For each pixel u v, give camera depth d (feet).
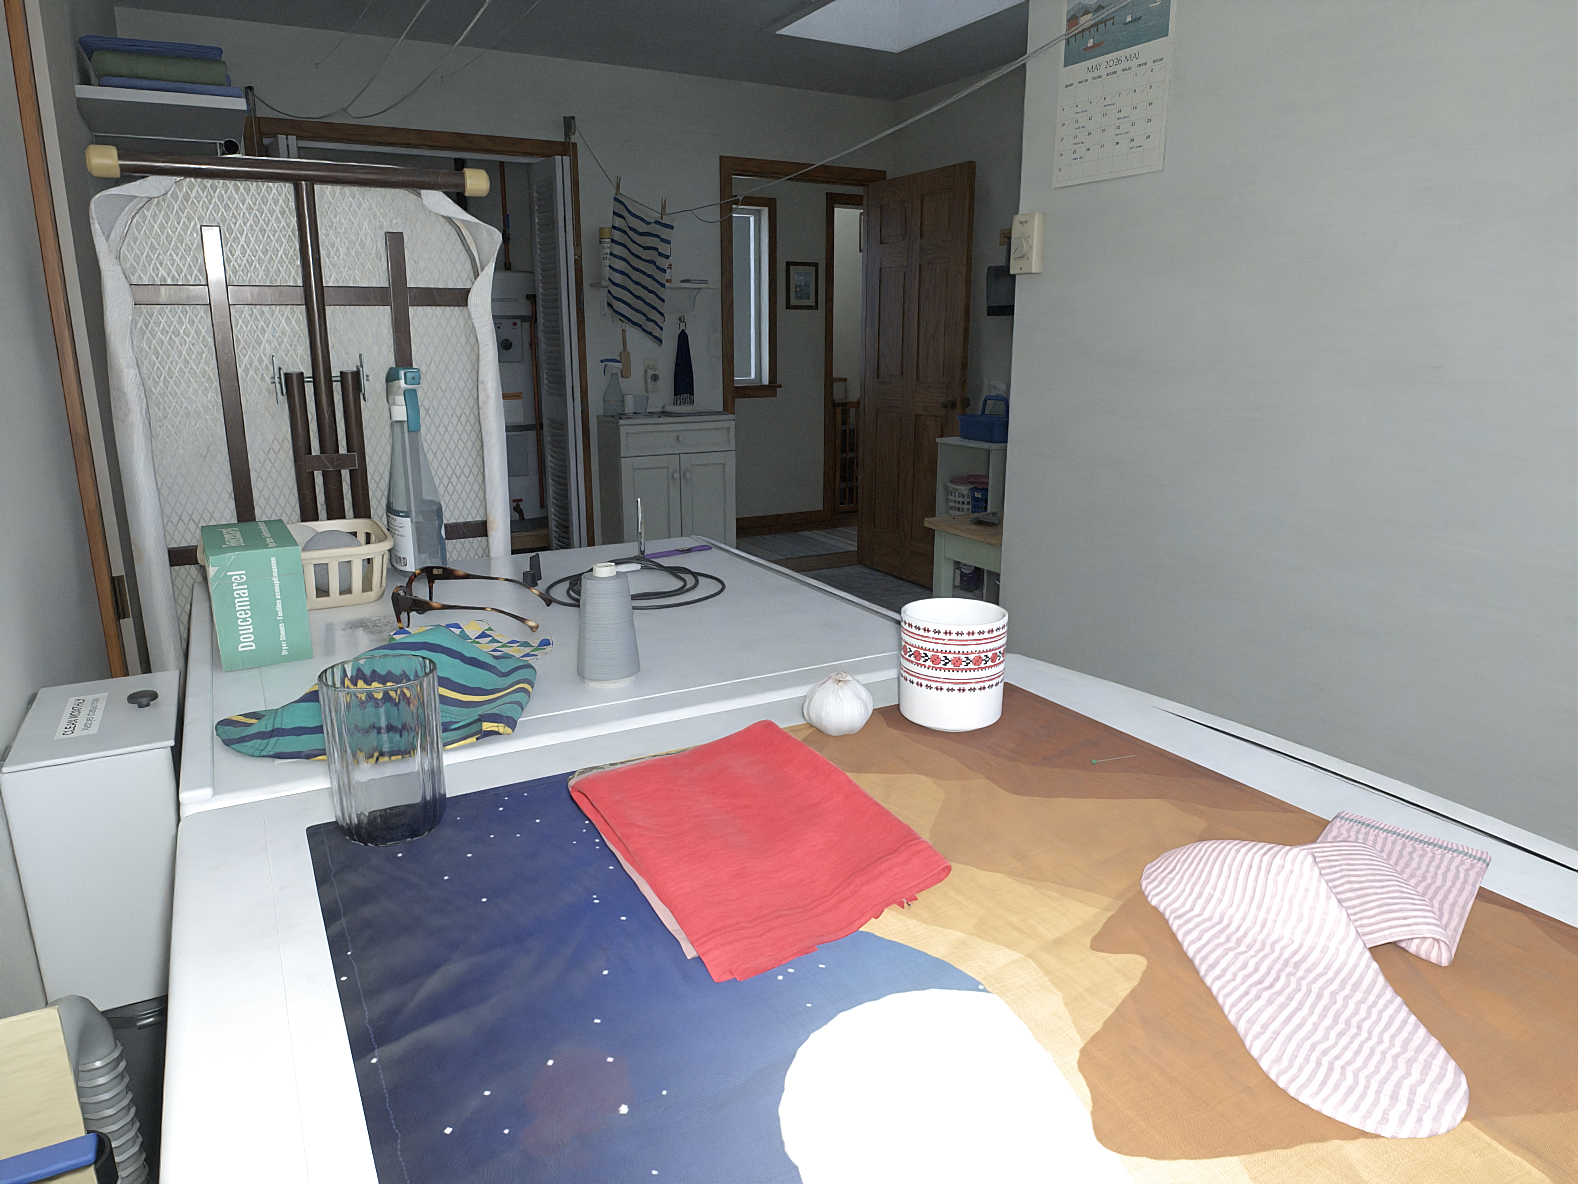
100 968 2.652
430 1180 1.159
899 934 1.650
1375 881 1.647
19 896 2.528
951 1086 1.312
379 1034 1.406
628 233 12.645
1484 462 4.576
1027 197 6.911
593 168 14.783
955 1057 1.365
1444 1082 1.285
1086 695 2.765
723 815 1.873
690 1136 1.229
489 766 2.313
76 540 4.220
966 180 14.848
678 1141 1.222
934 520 8.514
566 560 4.513
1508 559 4.536
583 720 2.644
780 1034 1.412
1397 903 1.587
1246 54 5.354
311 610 3.694
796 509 22.706
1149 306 6.128
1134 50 5.973
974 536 8.057
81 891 2.591
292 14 12.124
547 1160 1.192
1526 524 4.453
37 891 2.541
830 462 22.814
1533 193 4.265
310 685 2.898
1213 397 5.810
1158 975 1.539
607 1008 1.467
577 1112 1.267
